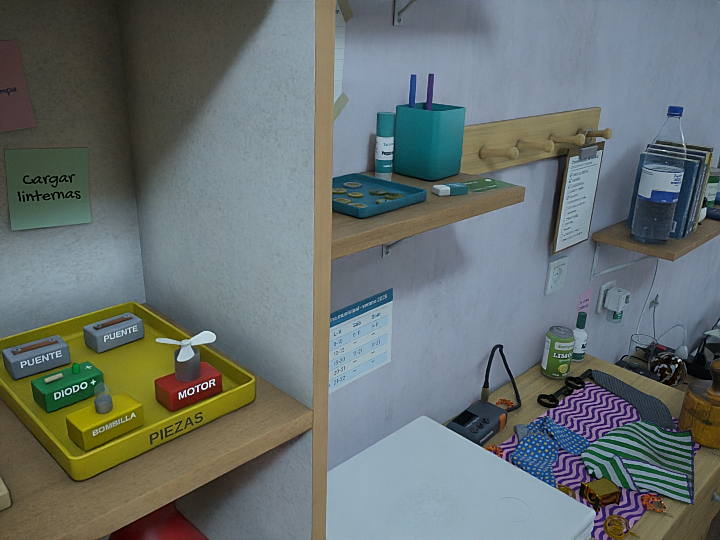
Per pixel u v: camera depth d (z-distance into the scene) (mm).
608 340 1937
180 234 641
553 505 964
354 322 1066
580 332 1580
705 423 1275
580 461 1236
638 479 1184
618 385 1496
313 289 508
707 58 1852
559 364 1497
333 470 1022
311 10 435
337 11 856
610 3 1366
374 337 1115
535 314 1537
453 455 1067
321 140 468
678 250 1497
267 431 518
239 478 676
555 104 1325
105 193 668
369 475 1013
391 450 1074
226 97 529
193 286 647
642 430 1315
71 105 619
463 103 1106
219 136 550
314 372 536
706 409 1267
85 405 538
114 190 674
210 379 548
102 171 659
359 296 1057
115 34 629
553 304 1592
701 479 1200
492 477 1019
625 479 1163
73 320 646
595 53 1382
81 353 619
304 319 525
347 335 1062
